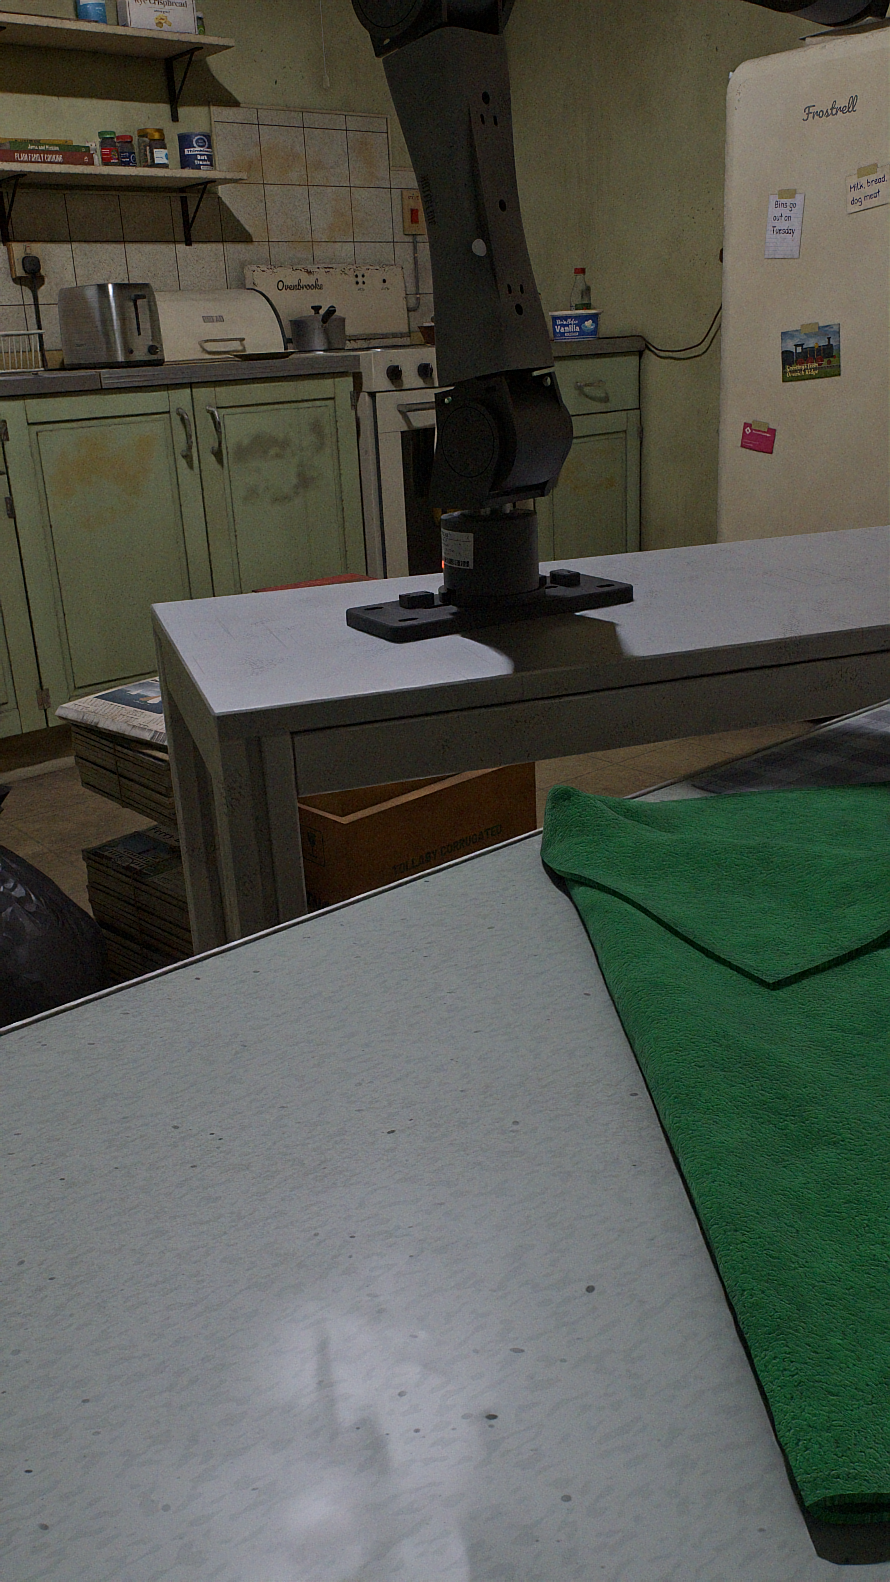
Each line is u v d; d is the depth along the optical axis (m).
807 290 2.723
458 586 0.836
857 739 0.594
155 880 1.812
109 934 1.931
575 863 0.452
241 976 0.403
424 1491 0.220
